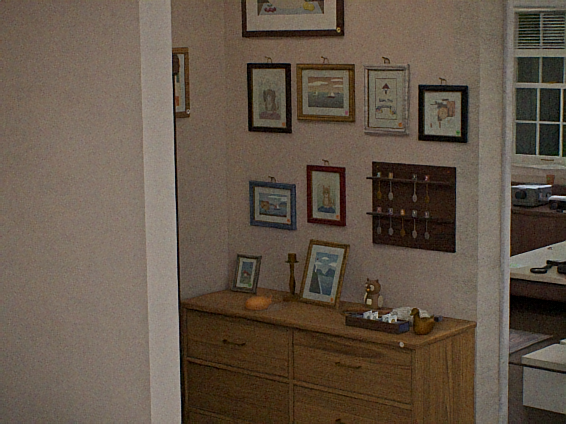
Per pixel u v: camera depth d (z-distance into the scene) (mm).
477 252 4875
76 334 3729
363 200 5201
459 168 4881
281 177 5473
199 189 5552
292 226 5443
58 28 3613
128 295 3559
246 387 5171
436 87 4880
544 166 8844
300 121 5366
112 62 3484
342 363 4825
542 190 8599
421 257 5048
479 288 4907
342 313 5025
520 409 6419
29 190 3789
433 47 4890
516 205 8665
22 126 3773
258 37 5460
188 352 5367
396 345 4623
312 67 5264
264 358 5086
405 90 4976
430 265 5025
